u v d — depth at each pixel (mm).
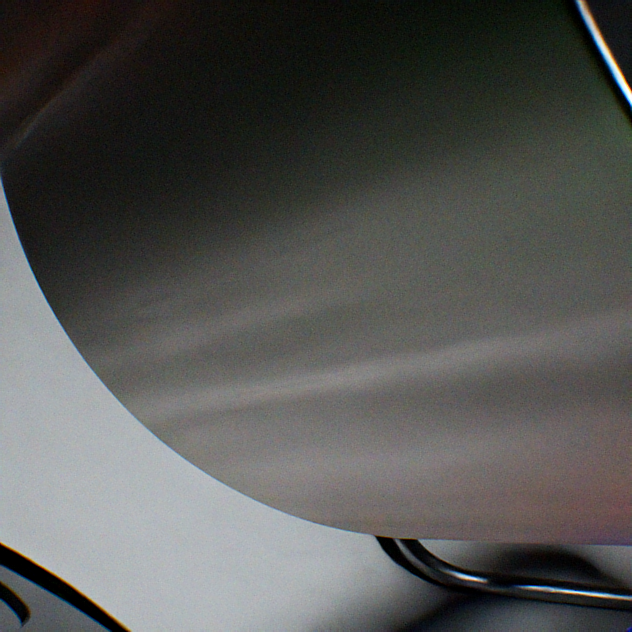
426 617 350
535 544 387
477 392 97
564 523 115
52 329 400
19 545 328
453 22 75
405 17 79
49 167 138
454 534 140
